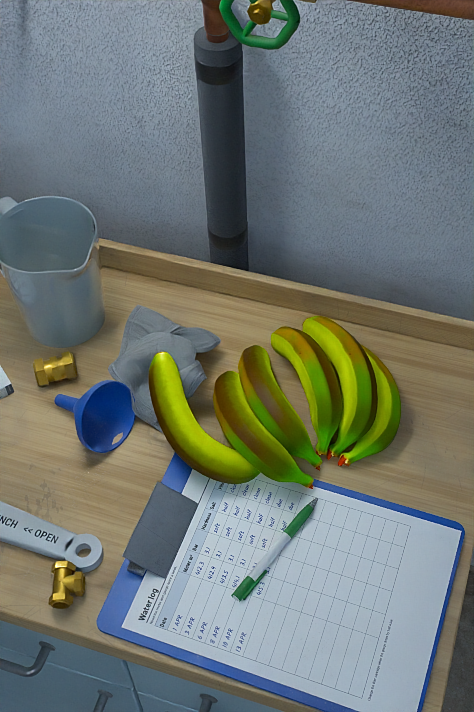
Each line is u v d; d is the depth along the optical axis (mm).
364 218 1133
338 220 1149
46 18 1050
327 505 1000
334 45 960
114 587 953
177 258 1172
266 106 1048
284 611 932
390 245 1154
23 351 1142
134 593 949
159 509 984
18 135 1210
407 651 904
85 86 1110
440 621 922
